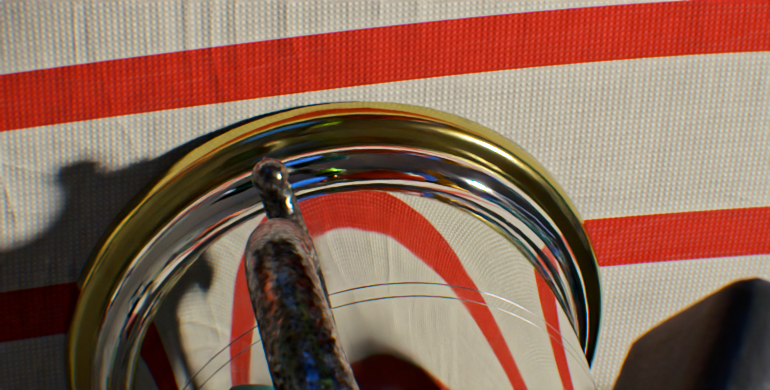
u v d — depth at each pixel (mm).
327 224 361
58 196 377
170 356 359
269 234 286
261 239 285
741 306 128
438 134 378
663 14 382
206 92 371
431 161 375
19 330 391
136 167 377
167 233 372
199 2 361
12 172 372
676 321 137
